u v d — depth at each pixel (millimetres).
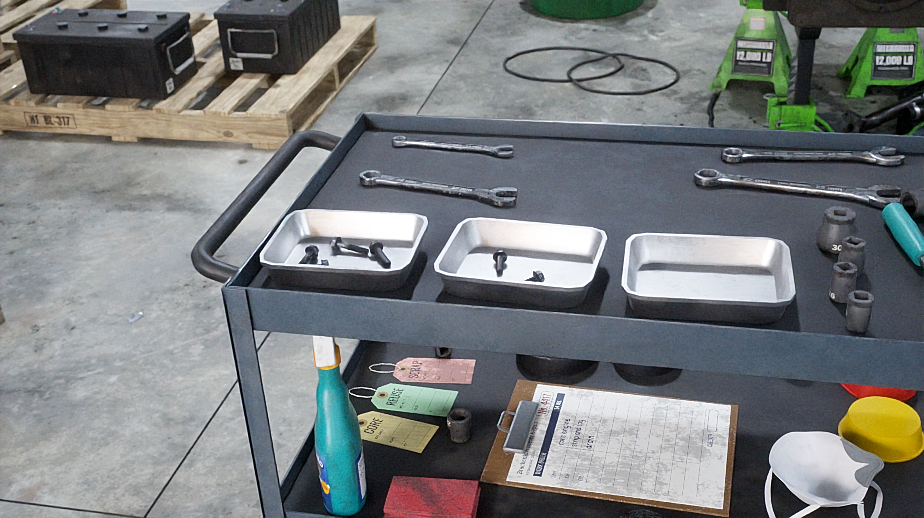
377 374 1705
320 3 4175
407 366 1716
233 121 3746
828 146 1545
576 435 1549
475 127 1652
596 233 1303
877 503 1410
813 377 1146
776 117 2984
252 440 1366
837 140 1538
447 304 1206
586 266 1294
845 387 1614
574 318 1176
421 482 1456
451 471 1504
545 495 1454
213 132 3786
